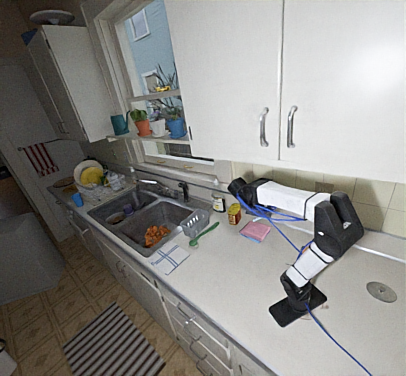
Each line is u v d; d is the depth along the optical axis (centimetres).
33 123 239.3
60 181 225.4
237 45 53.5
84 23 144.7
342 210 45.6
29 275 201.6
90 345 155.4
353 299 67.8
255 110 58.1
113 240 118.2
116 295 191.9
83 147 272.6
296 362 55.9
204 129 74.0
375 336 58.0
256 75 53.7
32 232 200.3
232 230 108.7
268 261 87.1
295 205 51.0
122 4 122.5
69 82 143.1
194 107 72.6
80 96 149.8
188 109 74.9
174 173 148.4
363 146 45.2
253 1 46.9
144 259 100.5
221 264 89.9
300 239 95.1
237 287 78.7
